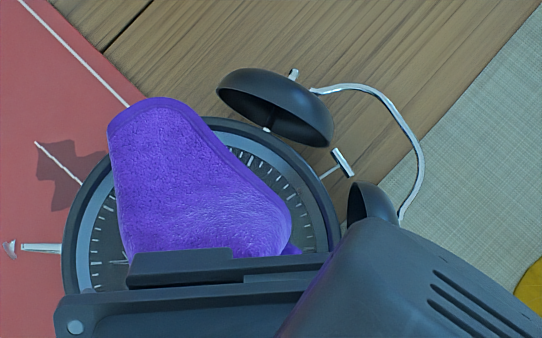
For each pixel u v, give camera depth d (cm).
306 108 34.6
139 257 25.3
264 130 34.3
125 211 32.0
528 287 38.3
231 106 38.9
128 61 41.5
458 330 10.2
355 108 40.7
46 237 39.5
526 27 41.0
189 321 22.1
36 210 39.7
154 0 42.0
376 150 40.3
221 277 24.2
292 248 33.1
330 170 36.9
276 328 21.4
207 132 33.9
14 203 39.8
